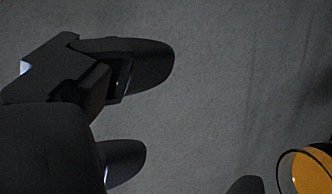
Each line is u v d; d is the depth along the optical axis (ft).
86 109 0.556
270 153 1.866
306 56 1.572
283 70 1.552
